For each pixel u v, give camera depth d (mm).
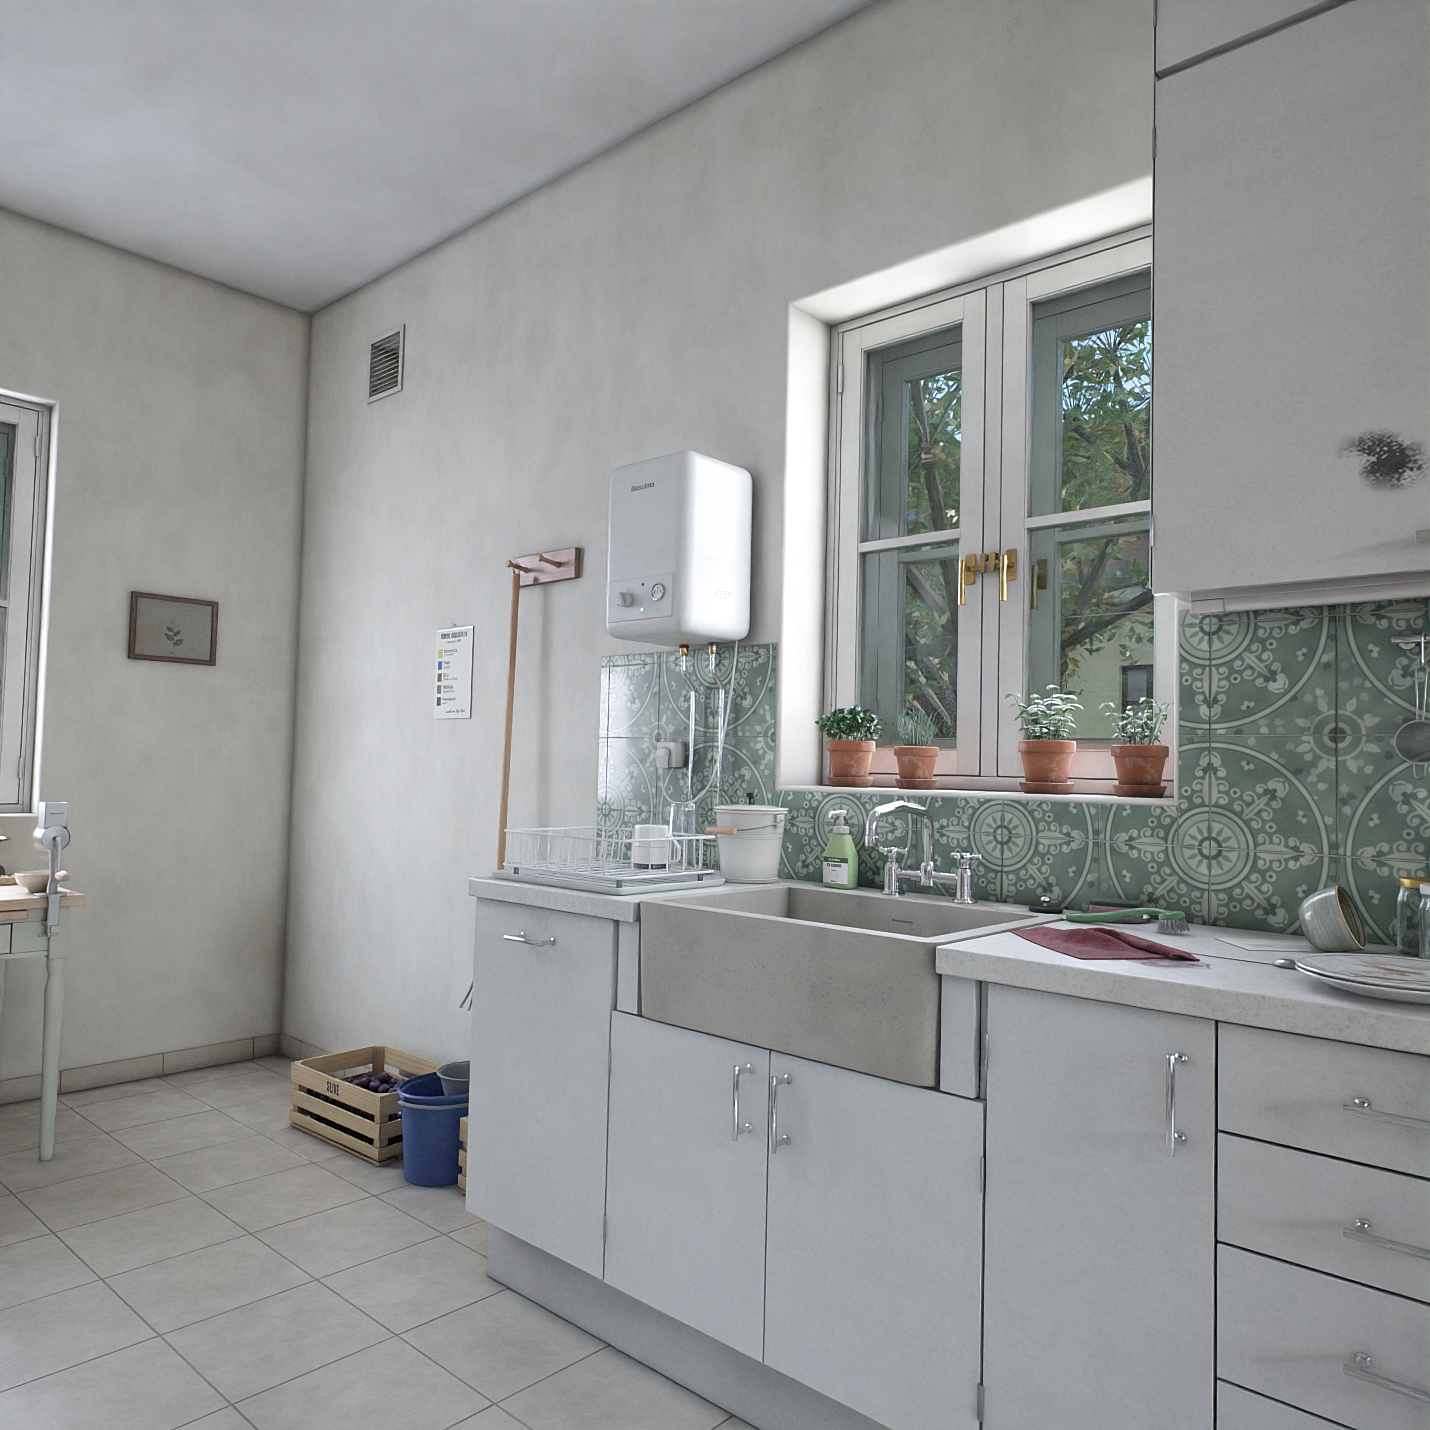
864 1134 1672
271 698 4175
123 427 3789
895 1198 1629
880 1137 1652
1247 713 1861
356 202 3431
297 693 4231
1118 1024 1414
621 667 2954
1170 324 1660
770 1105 1800
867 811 2384
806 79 2611
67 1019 3637
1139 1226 1383
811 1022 1734
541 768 3175
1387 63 1476
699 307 2821
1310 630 1801
